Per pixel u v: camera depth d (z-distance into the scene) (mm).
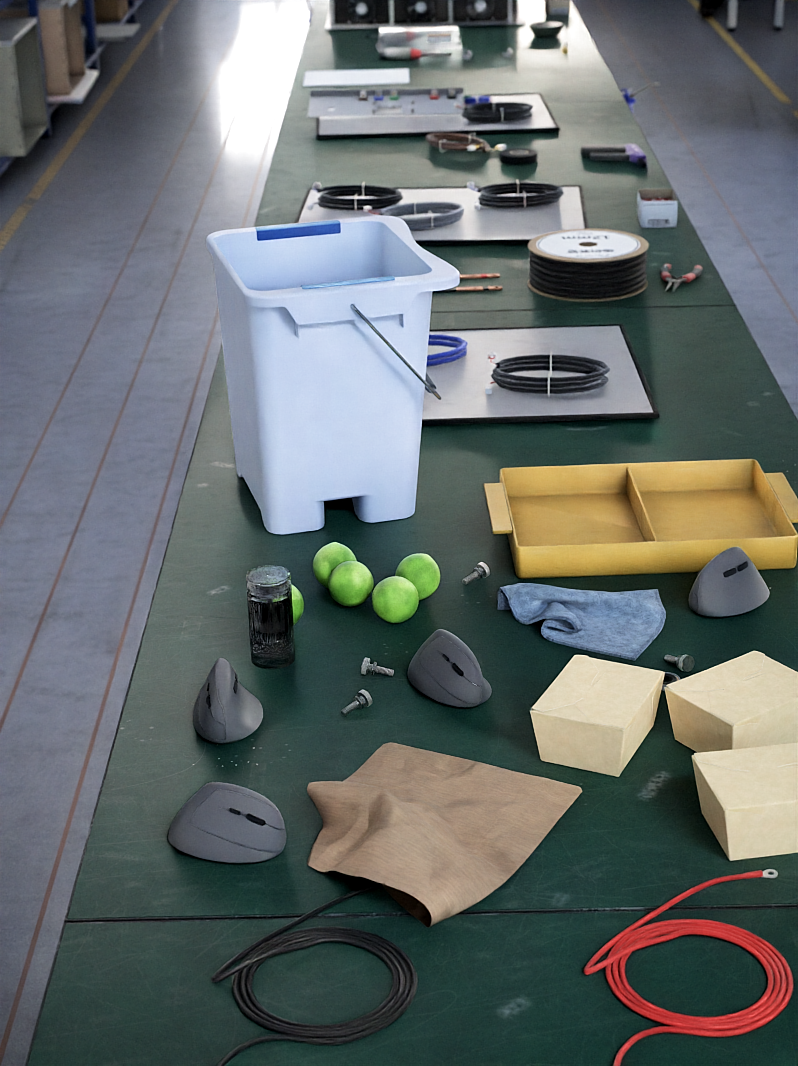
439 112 4839
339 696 2088
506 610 2271
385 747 1980
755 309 5946
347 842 1792
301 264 2625
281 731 2021
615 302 3382
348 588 2260
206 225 7041
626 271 3392
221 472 2693
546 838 1822
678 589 2312
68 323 5987
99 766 3513
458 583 2342
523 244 3745
